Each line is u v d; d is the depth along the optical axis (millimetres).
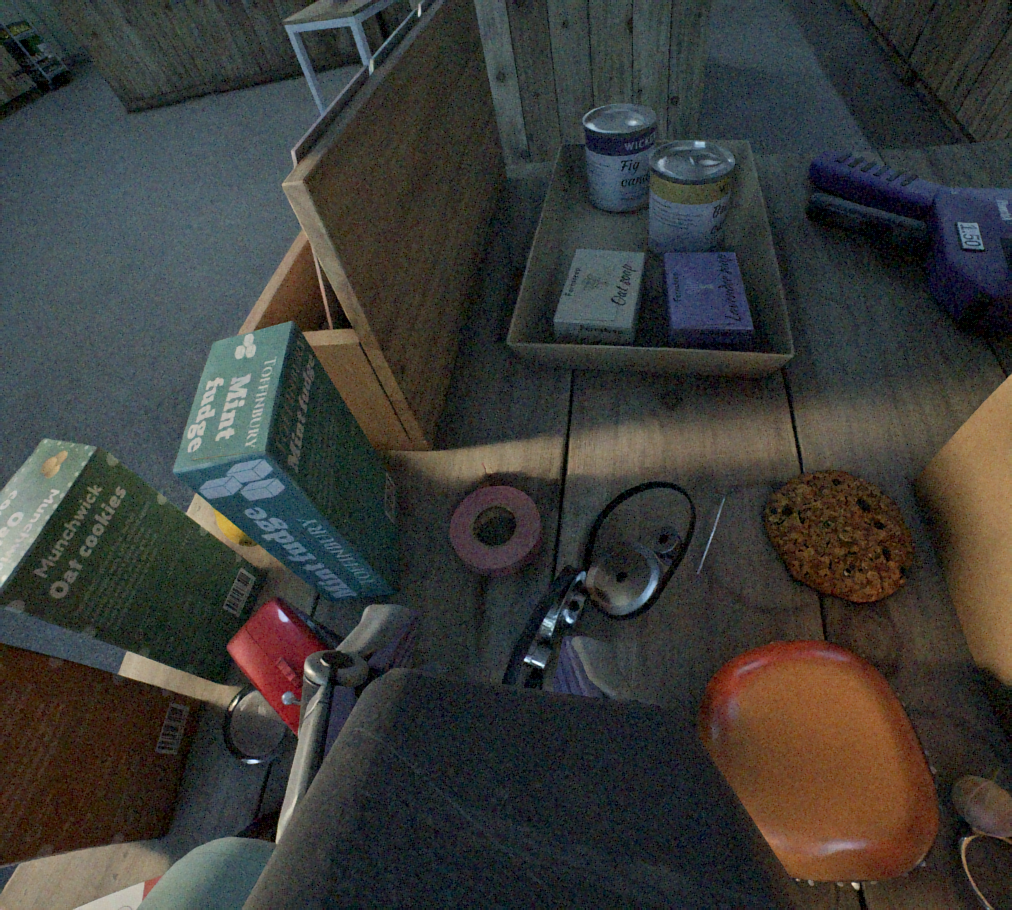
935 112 2133
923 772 176
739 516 302
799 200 460
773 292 360
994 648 218
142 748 245
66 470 208
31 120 5142
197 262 2475
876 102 2269
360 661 96
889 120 2161
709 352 328
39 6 6079
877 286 383
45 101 5553
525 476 343
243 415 204
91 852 254
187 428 207
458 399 389
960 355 334
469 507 323
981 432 226
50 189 3720
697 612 276
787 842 173
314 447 234
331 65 4003
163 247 2670
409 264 315
